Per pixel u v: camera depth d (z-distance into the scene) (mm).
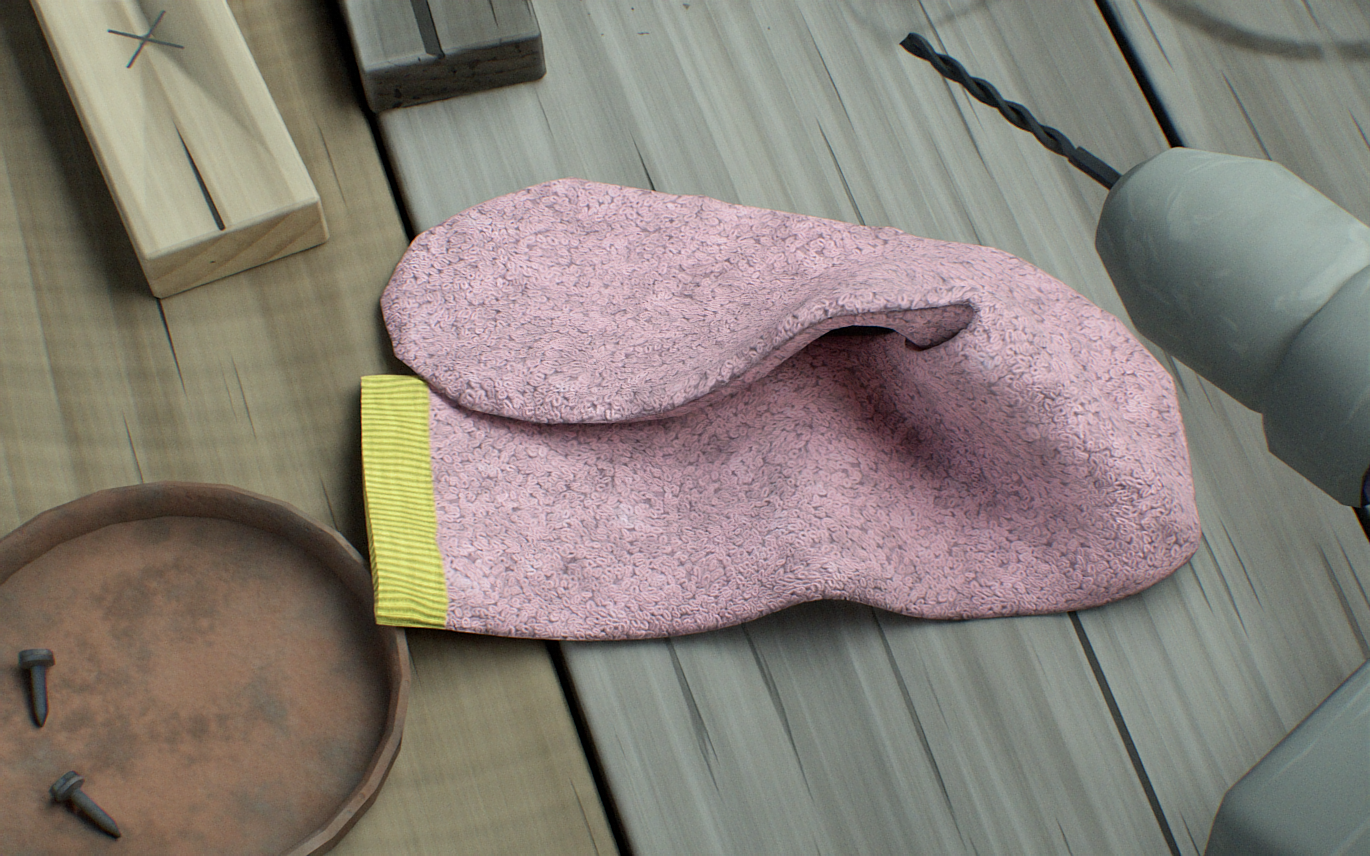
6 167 829
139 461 779
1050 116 824
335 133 830
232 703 739
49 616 753
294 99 836
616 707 740
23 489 777
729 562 746
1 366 796
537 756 734
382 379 780
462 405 776
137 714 739
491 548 750
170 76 816
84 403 789
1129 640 744
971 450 755
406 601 732
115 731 736
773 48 839
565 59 840
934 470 760
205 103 811
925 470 760
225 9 827
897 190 814
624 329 782
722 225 801
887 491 752
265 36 848
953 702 737
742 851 720
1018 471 743
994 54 836
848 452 755
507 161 823
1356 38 835
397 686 728
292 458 778
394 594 732
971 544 750
